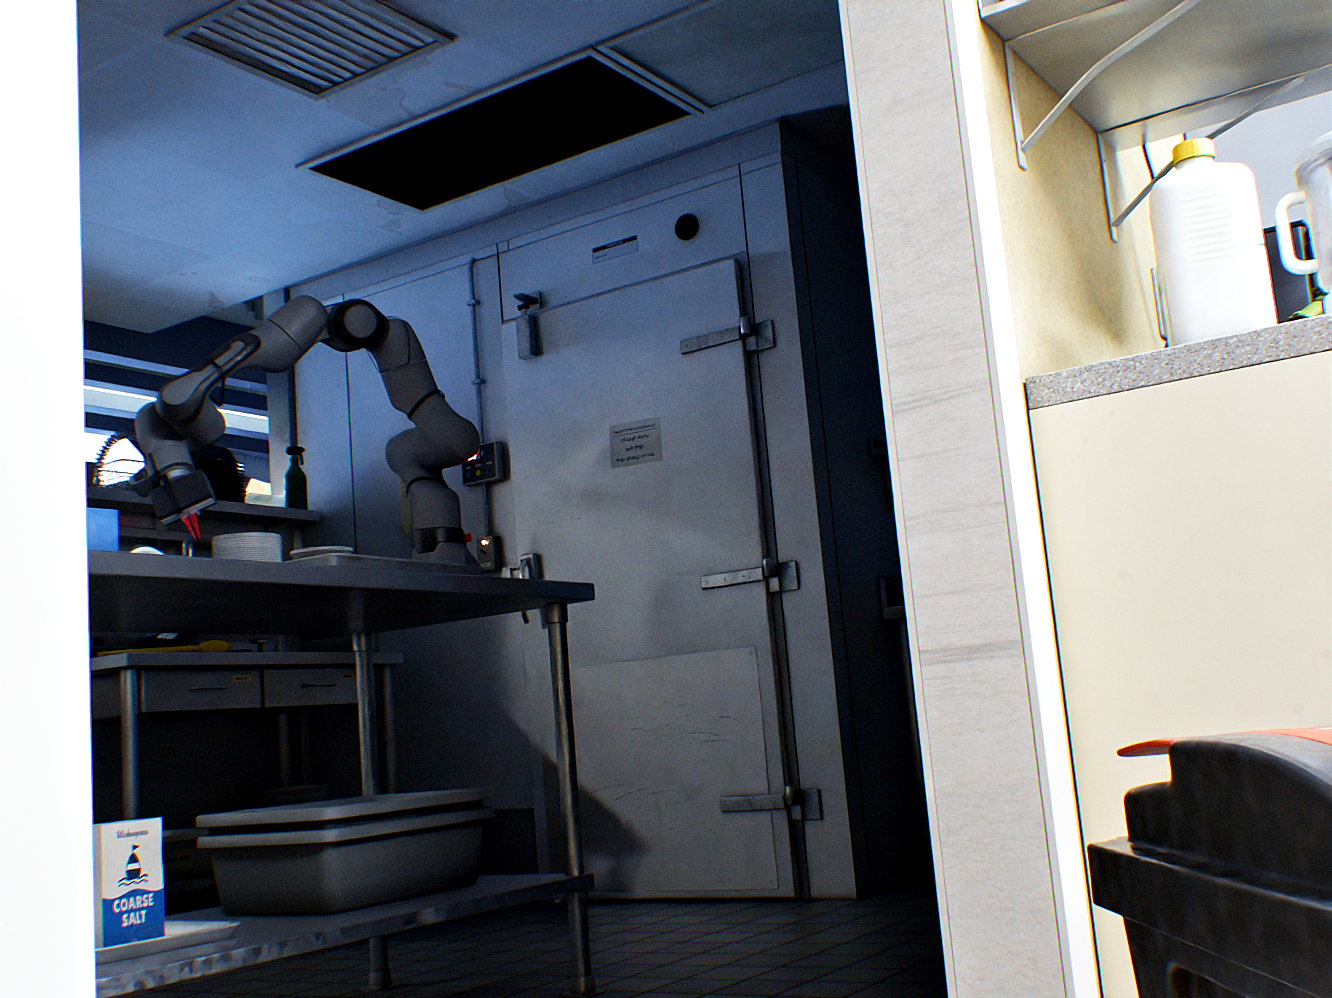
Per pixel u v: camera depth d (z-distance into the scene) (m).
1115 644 1.615
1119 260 2.177
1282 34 1.901
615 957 3.574
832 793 4.379
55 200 0.619
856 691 4.522
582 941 3.092
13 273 0.597
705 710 4.601
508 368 5.184
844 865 4.337
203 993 3.563
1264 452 1.546
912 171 1.684
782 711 4.499
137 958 2.325
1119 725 1.605
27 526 0.584
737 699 4.540
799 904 4.304
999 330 1.627
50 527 0.593
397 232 5.409
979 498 1.603
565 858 3.128
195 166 4.667
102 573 2.190
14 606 0.574
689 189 4.871
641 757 4.720
